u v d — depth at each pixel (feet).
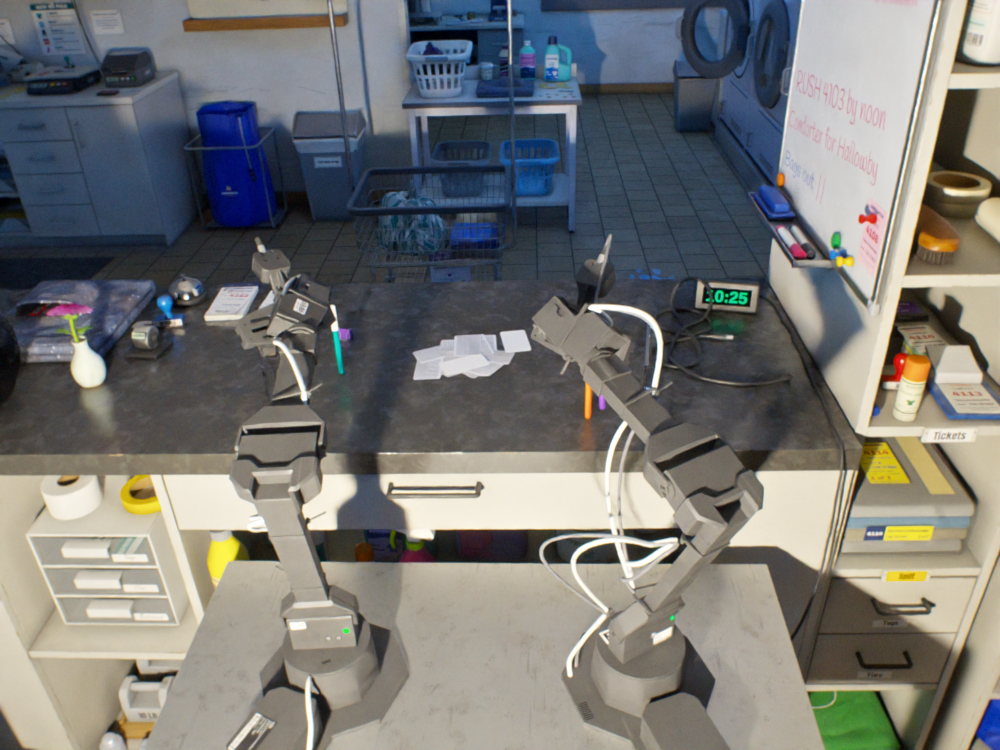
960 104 5.221
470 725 3.723
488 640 4.138
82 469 4.580
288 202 18.222
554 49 15.996
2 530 5.250
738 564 4.539
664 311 5.772
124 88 15.503
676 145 21.454
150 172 15.642
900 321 5.525
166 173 16.334
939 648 5.408
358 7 16.147
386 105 17.117
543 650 4.075
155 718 6.529
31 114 15.047
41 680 5.635
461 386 5.026
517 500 4.684
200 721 3.772
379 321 5.789
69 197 15.863
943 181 4.891
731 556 4.863
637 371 5.119
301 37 16.459
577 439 4.526
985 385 4.781
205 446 4.563
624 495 4.646
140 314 5.992
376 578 4.526
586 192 18.492
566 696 3.841
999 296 4.816
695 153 20.811
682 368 5.068
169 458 4.523
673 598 3.444
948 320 5.427
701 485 2.918
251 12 16.174
